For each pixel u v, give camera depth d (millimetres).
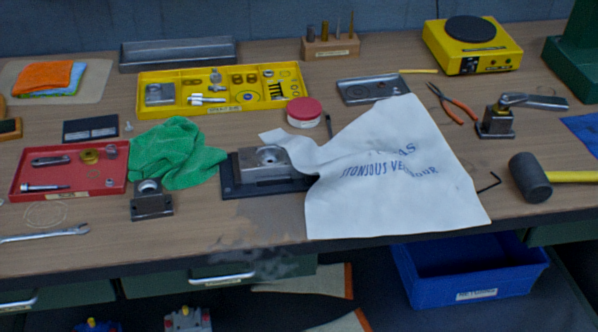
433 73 1507
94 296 1117
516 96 1278
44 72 1425
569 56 1458
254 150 1184
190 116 1347
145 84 1437
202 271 1124
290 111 1306
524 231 1257
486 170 1224
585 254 1900
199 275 1130
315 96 1418
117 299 1772
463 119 1358
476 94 1438
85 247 1045
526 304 1786
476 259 1910
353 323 1715
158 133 1241
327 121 1332
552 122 1356
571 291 1826
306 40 1530
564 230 1241
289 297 1789
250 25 1594
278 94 1403
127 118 1337
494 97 1429
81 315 1727
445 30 1538
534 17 1737
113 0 1482
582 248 1913
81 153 1207
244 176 1149
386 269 1878
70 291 1096
